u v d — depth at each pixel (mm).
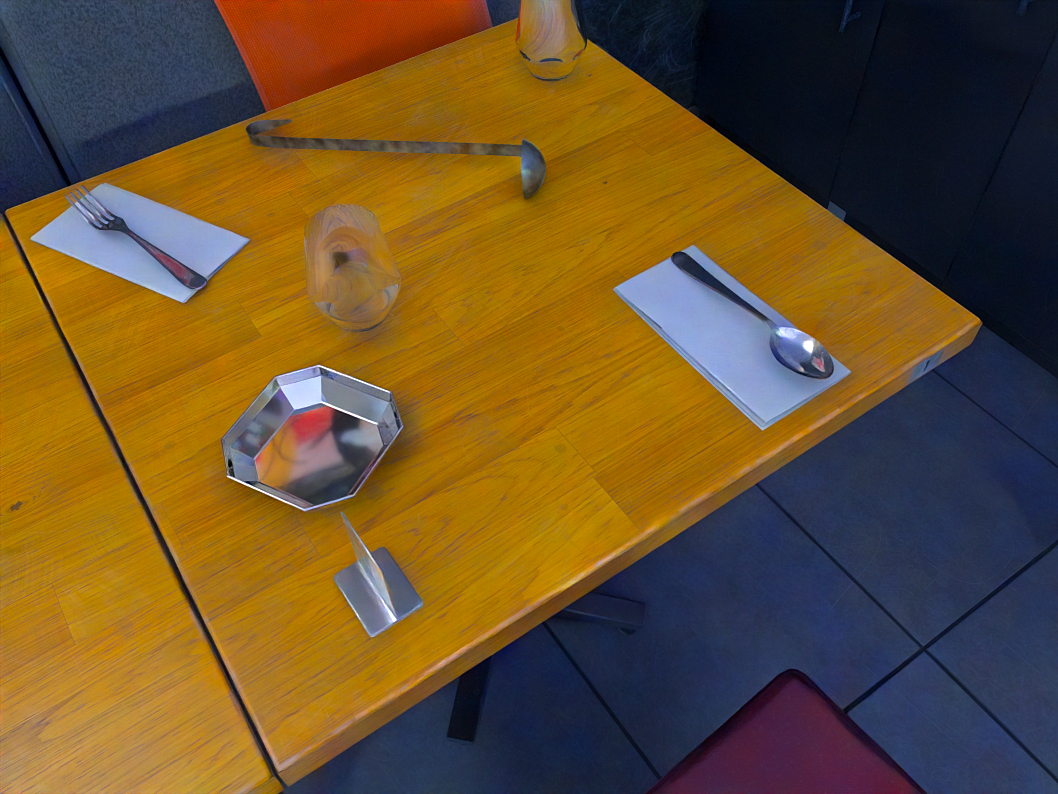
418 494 728
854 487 1604
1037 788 1283
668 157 993
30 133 1215
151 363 825
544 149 1008
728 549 1534
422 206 953
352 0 1242
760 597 1478
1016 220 1590
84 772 599
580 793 1296
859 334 823
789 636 1434
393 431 752
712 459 742
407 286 878
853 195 1884
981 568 1499
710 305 846
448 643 649
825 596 1476
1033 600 1461
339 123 1050
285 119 1036
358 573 681
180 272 887
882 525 1555
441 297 867
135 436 773
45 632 662
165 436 772
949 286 1863
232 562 694
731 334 822
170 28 1222
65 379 815
